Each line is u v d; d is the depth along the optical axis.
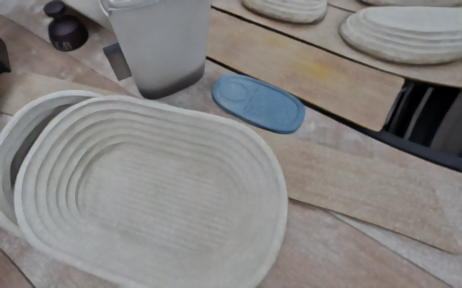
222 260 0.304
